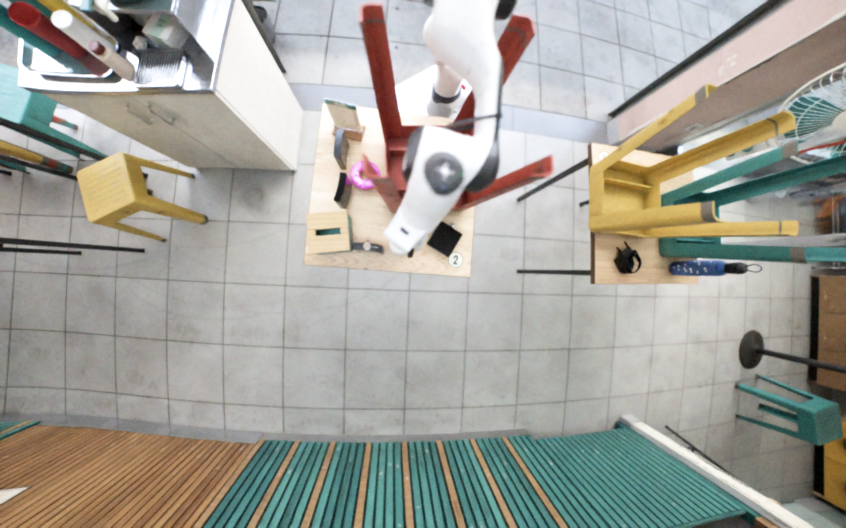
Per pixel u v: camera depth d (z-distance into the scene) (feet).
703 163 2.473
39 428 3.774
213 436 4.383
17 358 4.142
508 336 5.418
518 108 5.560
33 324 4.196
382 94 2.115
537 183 5.571
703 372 6.096
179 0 1.897
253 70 3.072
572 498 3.477
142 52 2.189
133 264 4.512
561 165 5.654
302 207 4.962
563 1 5.804
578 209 5.682
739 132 2.085
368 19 1.443
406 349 5.160
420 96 3.482
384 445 4.692
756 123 1.938
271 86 3.594
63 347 4.268
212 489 3.245
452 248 2.804
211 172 4.746
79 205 4.368
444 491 3.656
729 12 6.595
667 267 3.256
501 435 5.161
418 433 5.147
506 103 5.525
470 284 5.338
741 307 6.315
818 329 6.566
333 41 5.089
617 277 3.148
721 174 2.392
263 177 4.875
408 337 5.163
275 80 3.689
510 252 5.458
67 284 4.309
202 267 4.697
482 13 1.170
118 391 4.405
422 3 5.347
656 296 5.920
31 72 2.049
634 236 3.043
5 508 2.595
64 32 1.900
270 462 3.952
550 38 5.717
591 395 5.644
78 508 2.611
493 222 5.427
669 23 6.242
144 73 2.195
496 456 4.478
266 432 4.770
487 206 5.417
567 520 3.106
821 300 6.472
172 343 4.587
